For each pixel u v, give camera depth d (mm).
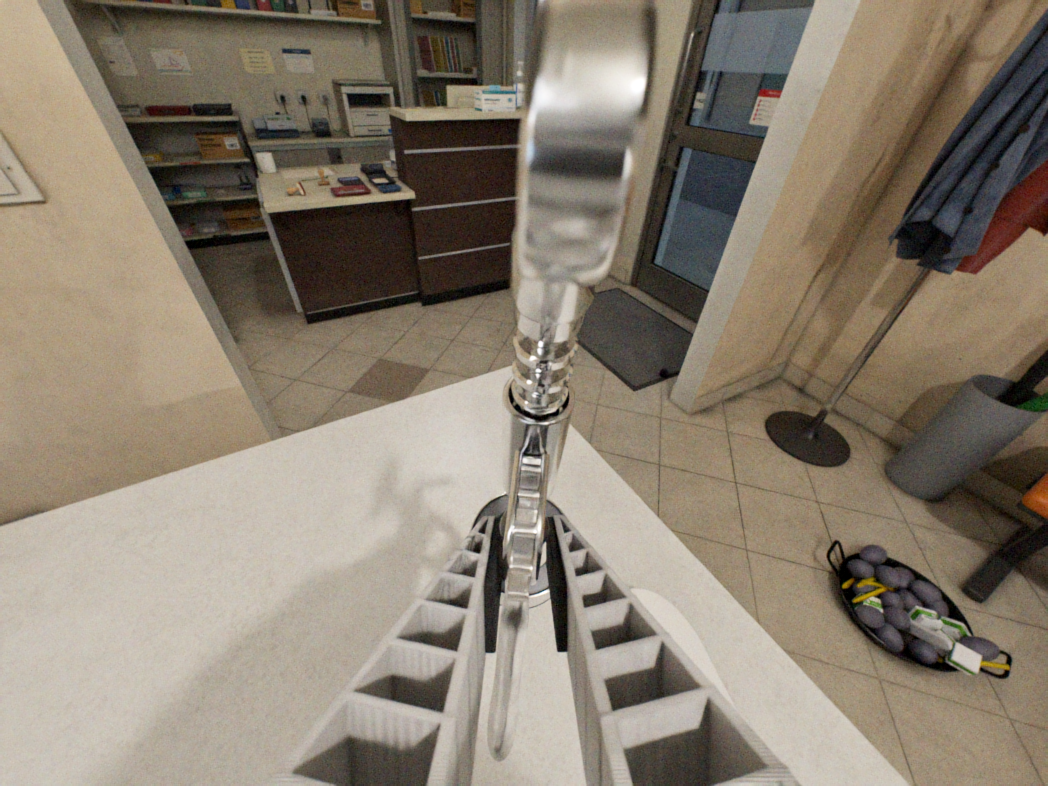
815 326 1947
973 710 1048
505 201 2456
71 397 678
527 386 73
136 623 342
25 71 471
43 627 337
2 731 285
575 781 275
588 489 464
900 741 995
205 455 854
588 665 50
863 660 1130
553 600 80
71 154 525
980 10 1241
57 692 304
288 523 419
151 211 602
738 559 1351
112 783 267
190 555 389
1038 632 1202
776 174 1277
